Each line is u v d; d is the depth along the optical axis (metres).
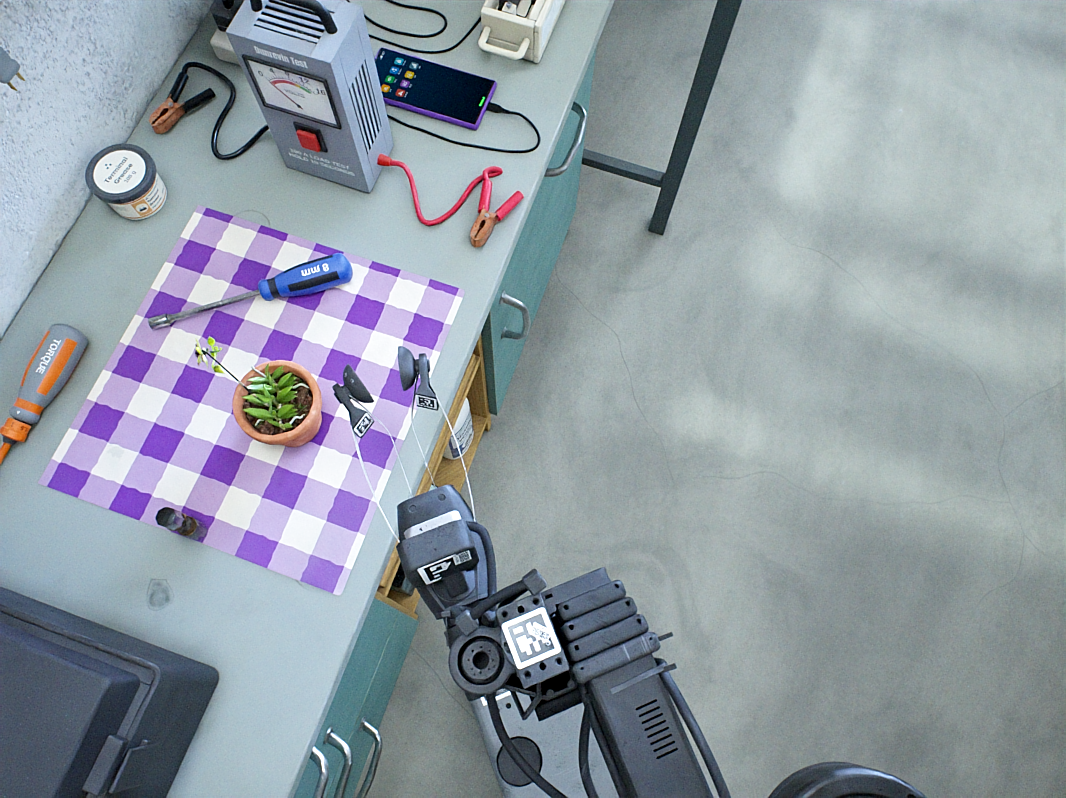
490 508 1.572
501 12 0.960
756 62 1.964
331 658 0.762
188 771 0.726
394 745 1.422
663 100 1.919
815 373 1.685
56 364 0.823
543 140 0.970
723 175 1.850
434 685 1.458
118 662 0.617
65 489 0.811
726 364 1.688
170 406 0.843
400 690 1.454
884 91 1.943
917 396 1.672
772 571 1.542
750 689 1.468
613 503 1.581
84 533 0.797
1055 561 1.560
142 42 0.937
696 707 1.455
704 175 1.848
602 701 0.498
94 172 0.881
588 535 1.558
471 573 0.609
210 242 0.911
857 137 1.894
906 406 1.664
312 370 0.861
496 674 0.535
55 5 0.801
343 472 0.823
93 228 0.915
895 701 1.466
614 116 1.900
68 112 0.862
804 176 1.853
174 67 0.996
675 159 1.537
